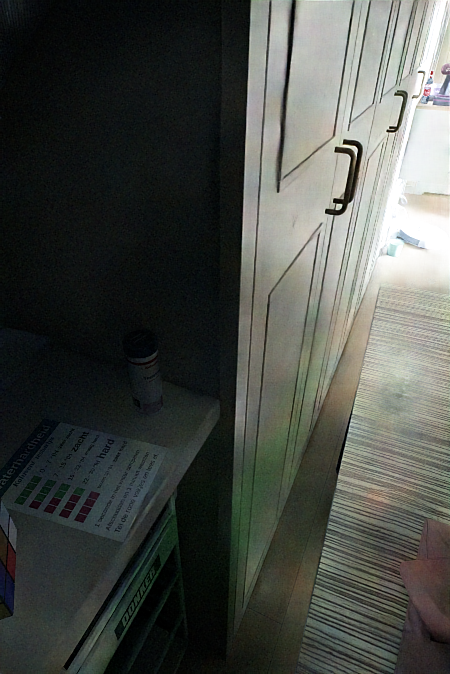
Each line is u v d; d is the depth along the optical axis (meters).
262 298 0.487
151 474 0.417
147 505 0.391
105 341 0.558
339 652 0.436
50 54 0.371
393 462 0.628
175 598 0.959
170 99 0.348
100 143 0.398
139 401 0.463
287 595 1.141
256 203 0.389
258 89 0.328
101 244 0.468
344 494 0.585
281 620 1.093
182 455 0.437
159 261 0.446
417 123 2.368
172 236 0.421
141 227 0.432
